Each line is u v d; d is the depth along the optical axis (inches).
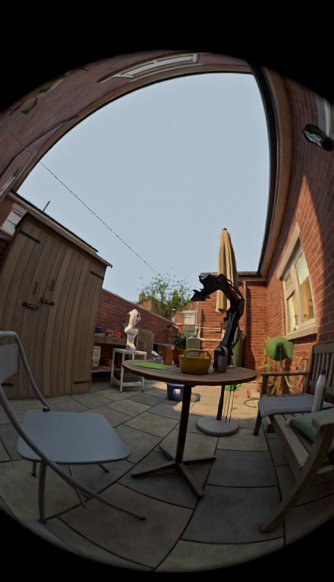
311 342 49.17
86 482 17.01
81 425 18.73
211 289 37.43
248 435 43.98
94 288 86.67
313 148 16.63
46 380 55.08
